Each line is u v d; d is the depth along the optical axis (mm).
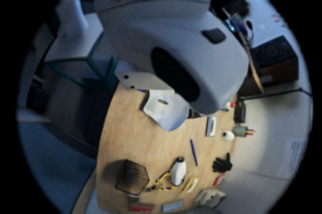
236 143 455
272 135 224
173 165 298
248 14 311
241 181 278
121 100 261
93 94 838
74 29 156
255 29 316
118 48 50
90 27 226
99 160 214
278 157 129
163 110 288
